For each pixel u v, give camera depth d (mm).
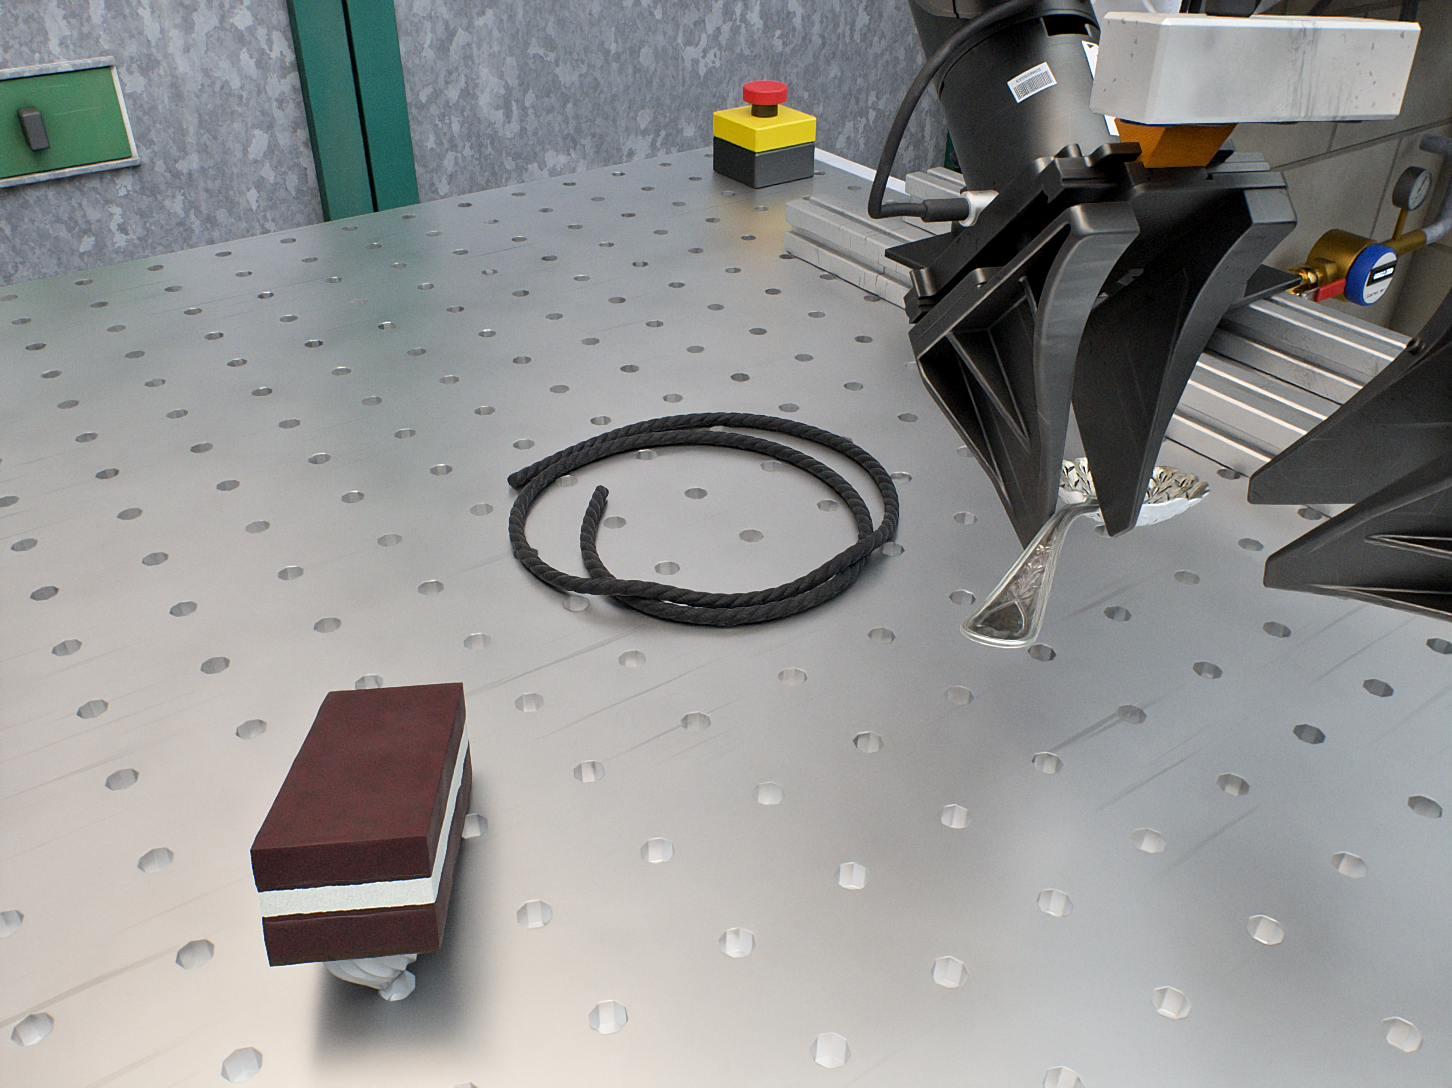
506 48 1240
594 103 1326
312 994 410
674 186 1116
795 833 470
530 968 419
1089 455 446
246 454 708
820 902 443
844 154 1564
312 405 759
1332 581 420
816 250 946
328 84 1137
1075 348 385
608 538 638
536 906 445
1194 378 706
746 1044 395
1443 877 454
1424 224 2048
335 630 573
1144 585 606
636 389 779
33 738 511
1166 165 362
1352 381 758
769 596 586
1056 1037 398
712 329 856
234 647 562
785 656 559
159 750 506
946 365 436
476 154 1274
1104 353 434
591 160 1356
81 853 460
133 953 423
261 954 423
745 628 576
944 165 1675
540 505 664
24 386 779
